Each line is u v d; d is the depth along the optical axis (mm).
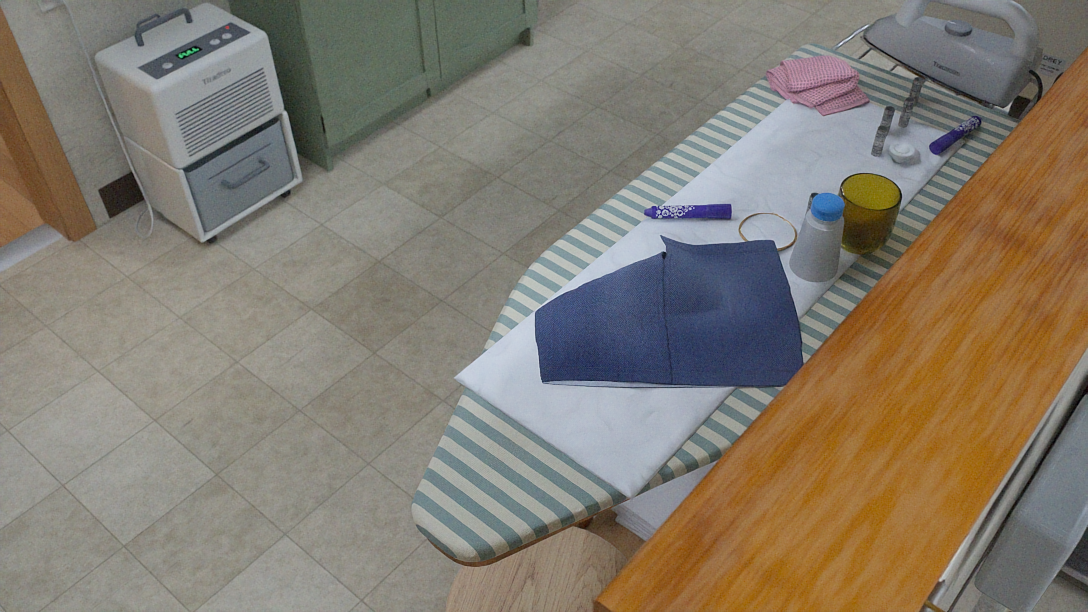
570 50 3340
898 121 1524
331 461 2177
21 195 2836
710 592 576
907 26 1637
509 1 3145
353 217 2750
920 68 1636
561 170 2886
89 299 2538
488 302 2513
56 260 2642
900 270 762
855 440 650
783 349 1198
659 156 2927
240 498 2113
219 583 1974
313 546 2030
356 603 1940
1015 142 873
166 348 2416
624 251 1326
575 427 1122
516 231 2701
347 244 2672
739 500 619
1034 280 752
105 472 2164
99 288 2565
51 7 2358
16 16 2310
